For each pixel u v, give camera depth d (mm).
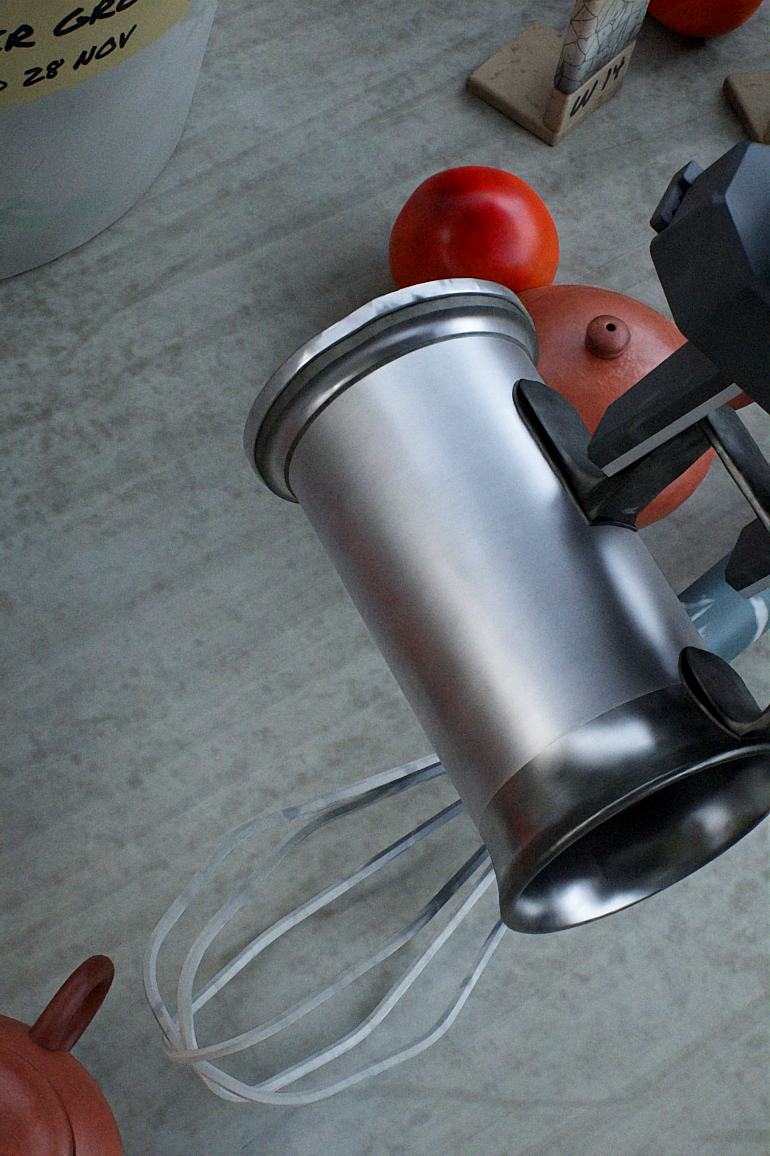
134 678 698
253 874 596
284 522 736
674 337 729
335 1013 650
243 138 820
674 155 846
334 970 657
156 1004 602
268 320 777
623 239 820
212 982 640
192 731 692
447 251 750
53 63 672
